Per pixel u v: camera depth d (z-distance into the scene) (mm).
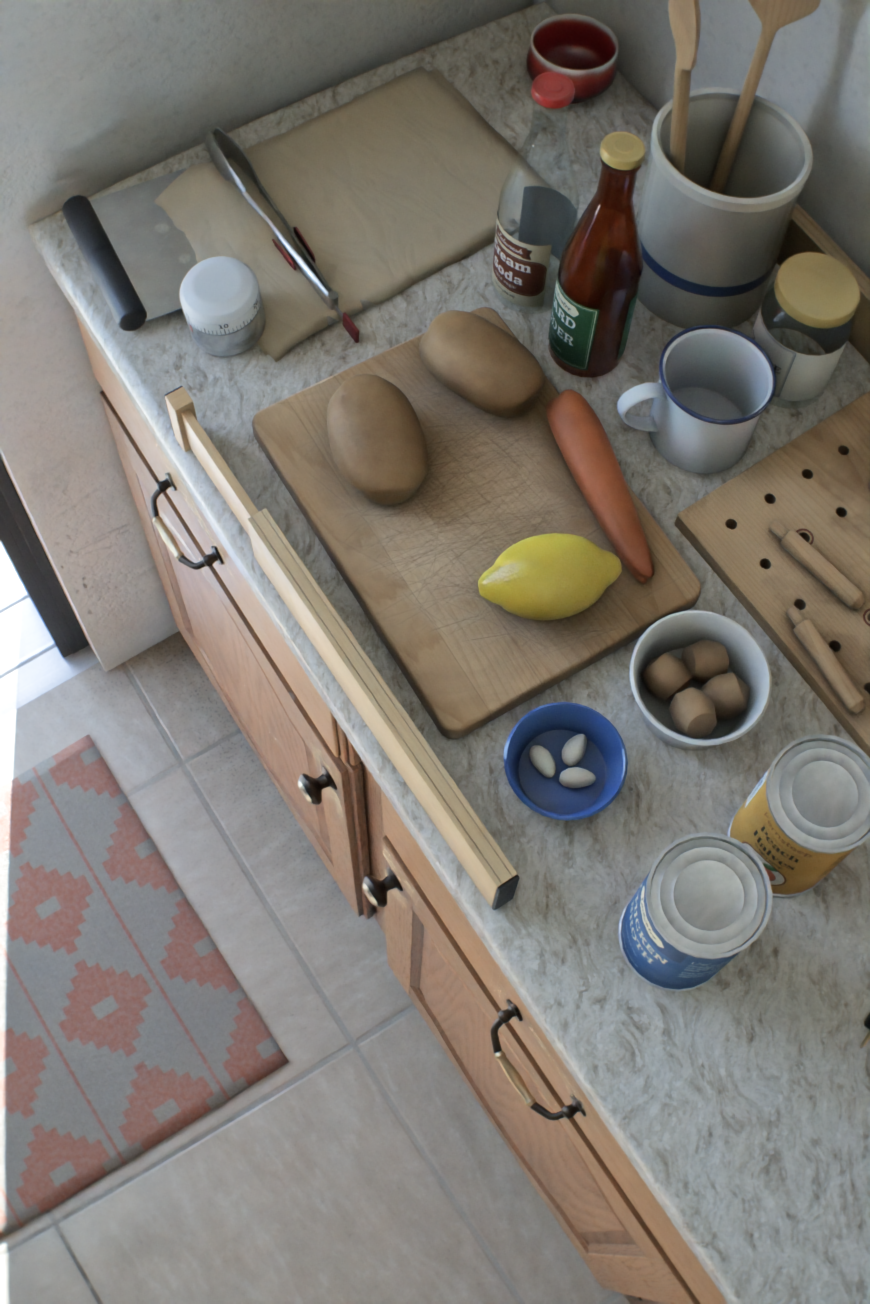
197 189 1135
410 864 1098
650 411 1051
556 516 1009
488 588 943
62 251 1130
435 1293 1619
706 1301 950
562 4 1264
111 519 1650
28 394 1371
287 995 1775
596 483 990
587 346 1042
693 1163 837
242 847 1857
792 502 1023
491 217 1147
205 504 1037
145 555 1765
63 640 1919
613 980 887
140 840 1852
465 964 1120
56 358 1351
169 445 1057
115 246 1120
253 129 1191
